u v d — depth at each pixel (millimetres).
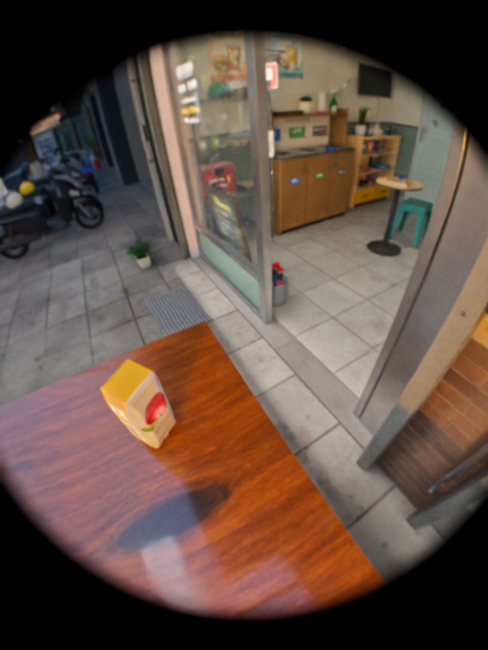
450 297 697
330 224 3336
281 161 2579
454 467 777
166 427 481
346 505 1085
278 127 2766
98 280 2717
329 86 2737
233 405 556
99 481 449
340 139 3023
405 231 3086
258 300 1993
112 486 442
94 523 393
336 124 2966
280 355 1766
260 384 1608
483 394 615
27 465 467
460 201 569
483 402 621
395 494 1091
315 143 3115
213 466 465
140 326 2099
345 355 1725
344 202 3368
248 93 1074
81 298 2486
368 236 3018
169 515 405
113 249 3281
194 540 376
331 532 371
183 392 589
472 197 538
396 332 935
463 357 639
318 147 3009
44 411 567
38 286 2766
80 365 1826
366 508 1065
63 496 426
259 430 510
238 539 375
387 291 2206
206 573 340
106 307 2333
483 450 610
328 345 1802
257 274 1789
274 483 436
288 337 1886
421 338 840
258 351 1808
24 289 2754
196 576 337
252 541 372
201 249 2814
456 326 549
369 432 1328
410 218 3395
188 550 365
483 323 560
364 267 2513
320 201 3152
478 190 517
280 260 2723
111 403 370
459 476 765
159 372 636
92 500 423
